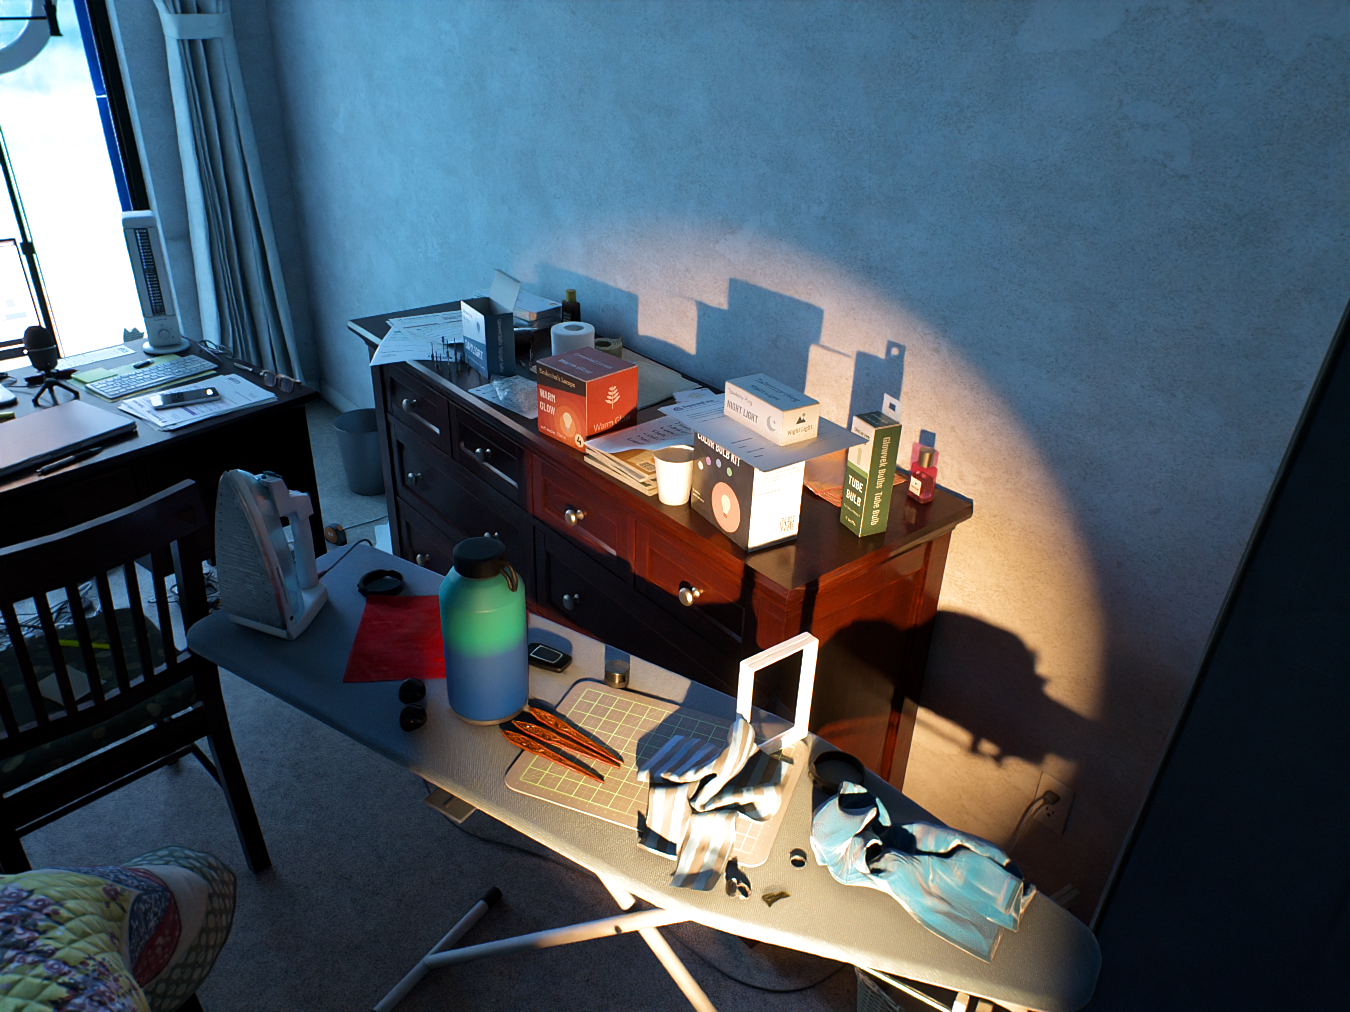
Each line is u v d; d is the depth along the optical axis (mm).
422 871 2114
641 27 2150
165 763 2133
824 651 1743
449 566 2655
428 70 2900
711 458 1652
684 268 2264
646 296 2403
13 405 2356
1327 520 1069
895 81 1699
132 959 1220
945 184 1681
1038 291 1604
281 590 1501
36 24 2686
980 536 1832
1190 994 1258
